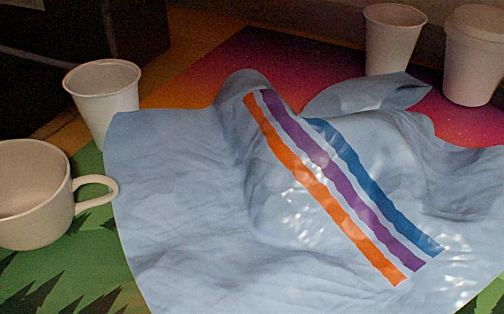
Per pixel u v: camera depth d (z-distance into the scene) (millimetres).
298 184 452
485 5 558
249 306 394
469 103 599
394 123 479
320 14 703
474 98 591
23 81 619
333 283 418
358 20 684
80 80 511
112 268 440
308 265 423
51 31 608
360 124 455
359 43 712
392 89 567
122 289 424
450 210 457
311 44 713
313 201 453
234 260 435
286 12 725
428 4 637
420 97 605
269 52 696
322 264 429
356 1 682
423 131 528
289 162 453
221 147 538
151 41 639
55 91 601
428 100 618
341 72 661
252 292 400
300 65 672
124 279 431
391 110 503
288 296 406
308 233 456
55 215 417
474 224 425
